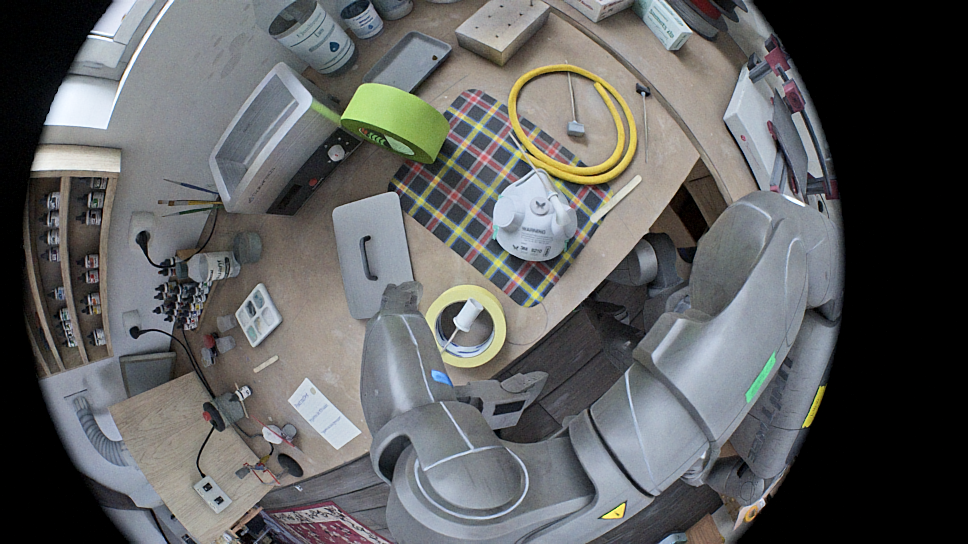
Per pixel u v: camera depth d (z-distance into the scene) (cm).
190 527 18.4
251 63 31.1
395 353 13.4
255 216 46.1
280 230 44.7
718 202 32.3
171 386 47.3
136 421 28.1
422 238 38.9
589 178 31.9
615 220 32.5
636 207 31.5
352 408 44.4
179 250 43.8
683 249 77.1
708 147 26.0
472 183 36.6
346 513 154.9
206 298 51.5
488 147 35.6
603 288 105.0
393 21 36.8
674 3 18.6
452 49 35.3
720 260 6.7
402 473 7.6
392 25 37.0
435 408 10.5
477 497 6.4
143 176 26.8
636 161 30.7
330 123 30.2
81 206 13.6
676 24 17.7
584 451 6.9
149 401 36.6
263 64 33.3
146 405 34.8
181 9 10.7
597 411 8.1
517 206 30.2
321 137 31.4
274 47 31.8
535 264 35.6
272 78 26.6
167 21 10.3
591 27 29.0
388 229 39.3
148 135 22.7
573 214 30.0
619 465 5.8
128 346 41.9
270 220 45.2
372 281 40.5
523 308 36.5
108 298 29.0
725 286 6.3
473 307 32.2
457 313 38.6
